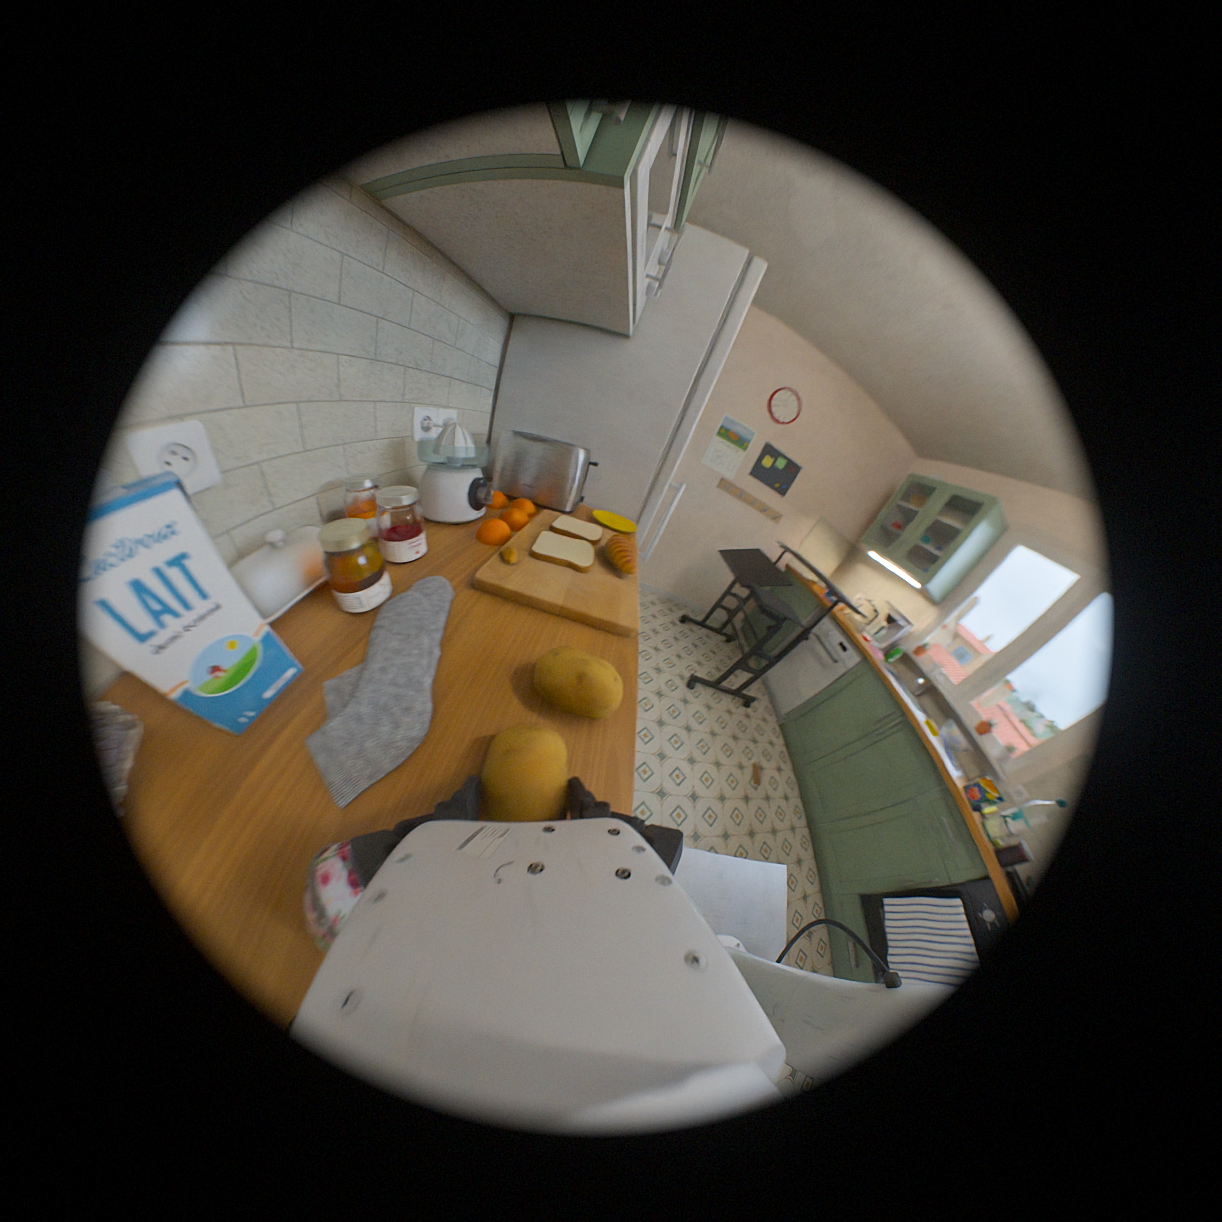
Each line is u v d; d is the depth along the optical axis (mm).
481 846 57
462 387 426
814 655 1333
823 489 1355
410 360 259
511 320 410
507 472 550
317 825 78
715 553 1944
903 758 570
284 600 161
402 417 325
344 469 264
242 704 81
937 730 499
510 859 53
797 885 629
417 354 262
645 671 1511
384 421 292
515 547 380
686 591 2250
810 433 1133
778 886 224
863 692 913
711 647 1956
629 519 787
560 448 502
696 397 500
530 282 242
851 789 753
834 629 1217
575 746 201
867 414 878
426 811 122
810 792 971
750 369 986
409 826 70
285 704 115
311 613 182
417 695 170
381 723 143
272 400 104
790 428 1161
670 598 2323
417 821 76
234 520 121
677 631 1962
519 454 517
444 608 256
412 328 215
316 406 163
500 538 405
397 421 319
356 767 114
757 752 1257
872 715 814
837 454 1151
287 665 123
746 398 1122
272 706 107
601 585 375
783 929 165
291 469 175
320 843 71
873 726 783
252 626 88
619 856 59
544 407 577
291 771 89
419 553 306
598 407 565
